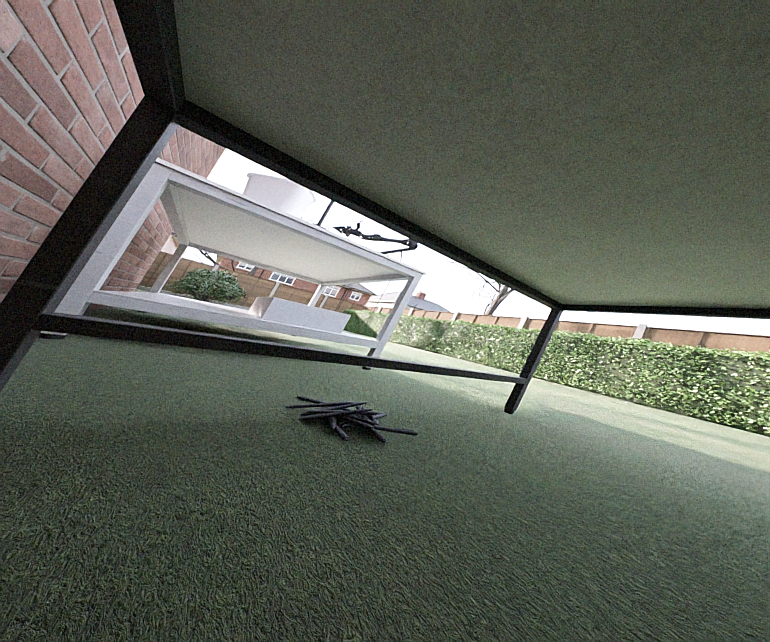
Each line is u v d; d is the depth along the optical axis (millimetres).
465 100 270
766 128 237
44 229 681
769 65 193
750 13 170
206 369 742
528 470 509
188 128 375
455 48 225
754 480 775
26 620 152
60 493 241
